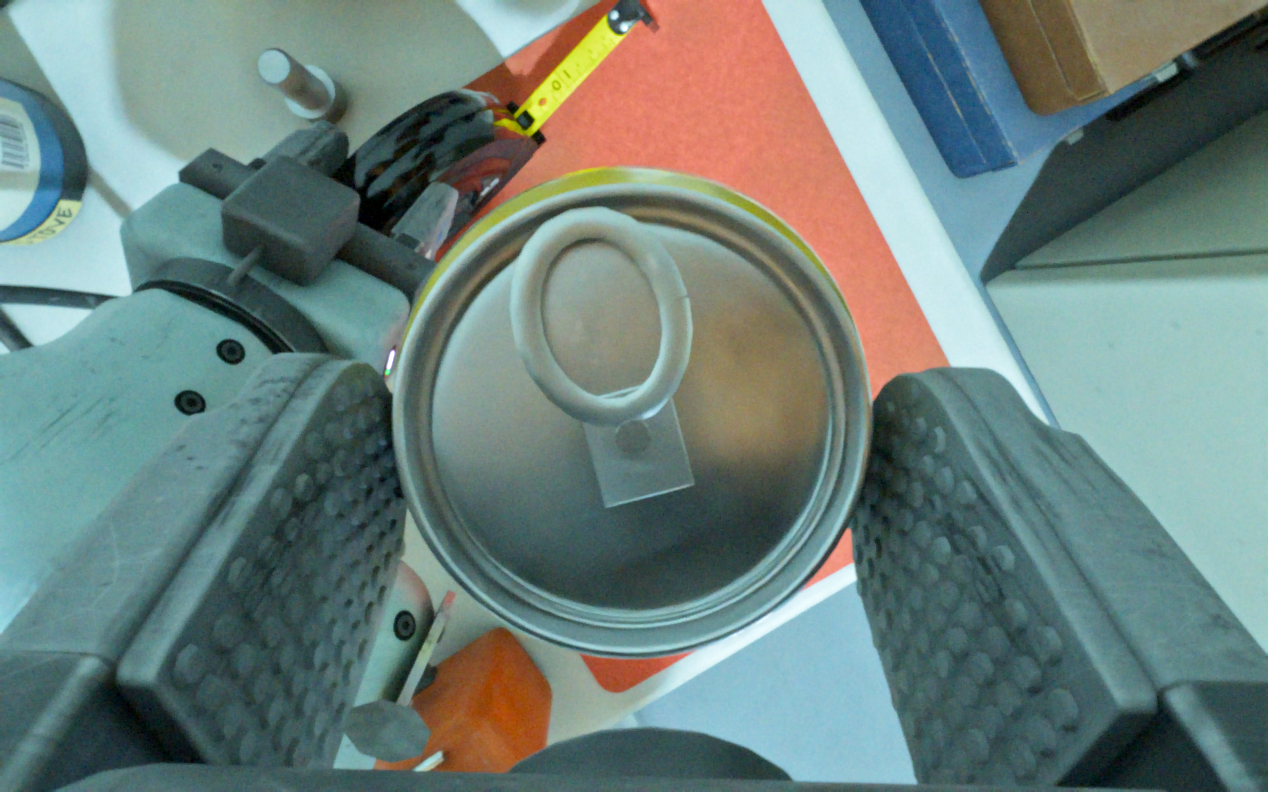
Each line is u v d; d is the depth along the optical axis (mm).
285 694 68
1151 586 54
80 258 434
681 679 487
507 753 370
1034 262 1101
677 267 78
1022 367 1217
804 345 79
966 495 68
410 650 192
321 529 75
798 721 1301
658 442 80
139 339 199
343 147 313
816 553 80
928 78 1068
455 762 365
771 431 80
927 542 77
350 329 240
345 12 418
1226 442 839
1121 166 1172
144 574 54
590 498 81
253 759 61
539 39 419
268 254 233
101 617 51
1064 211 1180
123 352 195
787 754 1310
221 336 209
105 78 419
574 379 80
